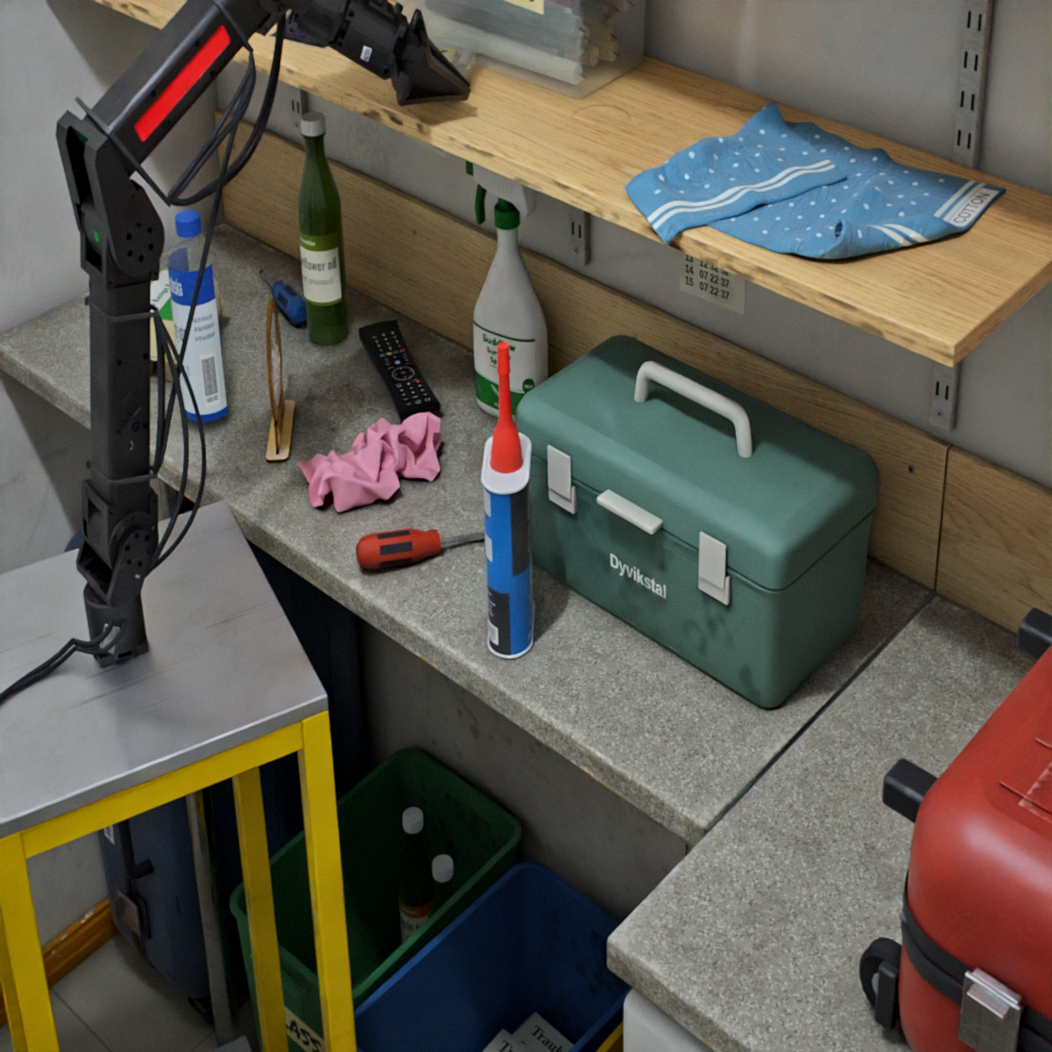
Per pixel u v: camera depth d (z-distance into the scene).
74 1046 2.728
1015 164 1.700
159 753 1.704
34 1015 1.735
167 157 2.581
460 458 2.158
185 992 2.694
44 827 1.662
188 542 1.979
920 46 1.734
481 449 2.173
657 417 1.861
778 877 1.598
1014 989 1.289
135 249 1.658
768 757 1.724
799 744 1.737
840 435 1.949
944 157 1.755
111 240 1.639
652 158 1.756
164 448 1.758
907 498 1.910
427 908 2.738
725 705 1.786
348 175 2.436
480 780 2.706
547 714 1.782
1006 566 1.844
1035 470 1.796
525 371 2.176
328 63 1.980
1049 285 1.716
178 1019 2.764
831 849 1.624
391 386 2.249
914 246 1.592
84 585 1.920
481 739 2.668
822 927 1.550
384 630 1.939
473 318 2.341
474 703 2.651
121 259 1.651
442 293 2.371
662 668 1.834
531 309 2.154
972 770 1.343
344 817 2.682
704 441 1.822
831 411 1.947
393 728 2.838
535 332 2.158
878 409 1.917
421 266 2.385
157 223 1.666
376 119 1.895
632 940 1.544
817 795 1.680
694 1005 1.488
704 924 1.557
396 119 1.870
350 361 2.351
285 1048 2.367
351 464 2.080
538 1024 2.611
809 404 1.967
